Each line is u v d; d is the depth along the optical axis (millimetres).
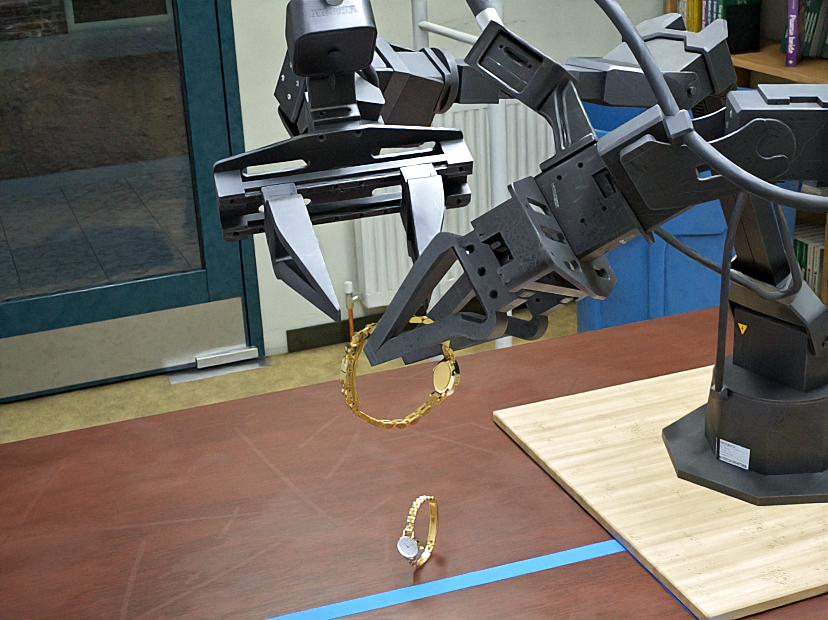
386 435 1322
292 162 3676
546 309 663
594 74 942
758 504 1123
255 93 3572
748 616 989
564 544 1104
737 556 1049
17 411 3545
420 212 714
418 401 1397
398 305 615
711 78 973
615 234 606
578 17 3866
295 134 829
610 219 607
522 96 614
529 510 1162
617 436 1266
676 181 583
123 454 1310
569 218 614
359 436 1323
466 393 1410
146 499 1217
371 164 747
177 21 3440
